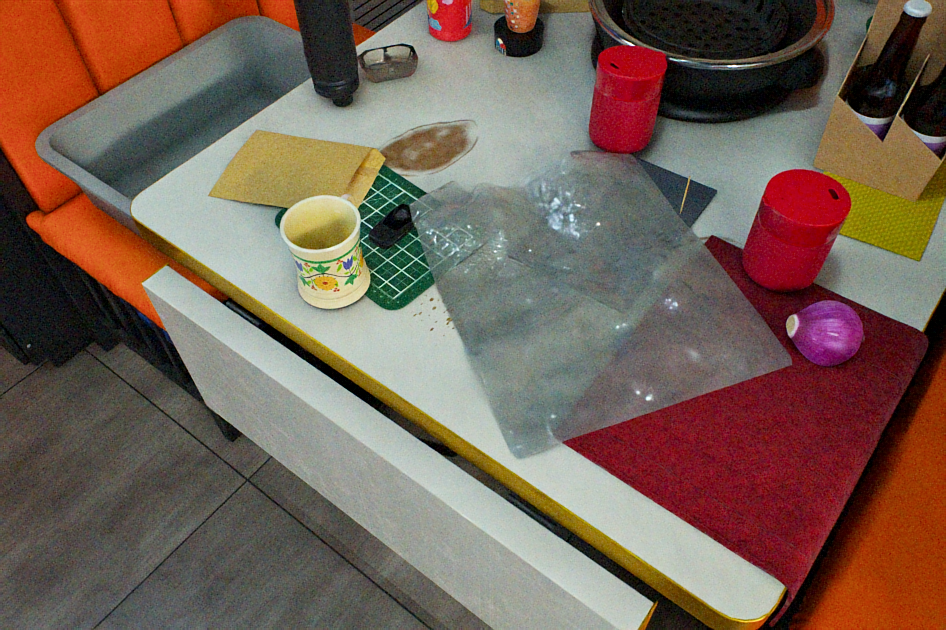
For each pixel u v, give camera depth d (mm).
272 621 1450
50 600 1485
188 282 1032
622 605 760
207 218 1038
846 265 962
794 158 1086
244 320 990
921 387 1218
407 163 1097
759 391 847
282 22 1741
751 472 788
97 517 1586
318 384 927
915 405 1195
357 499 1051
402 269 970
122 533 1564
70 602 1482
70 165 1324
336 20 1060
